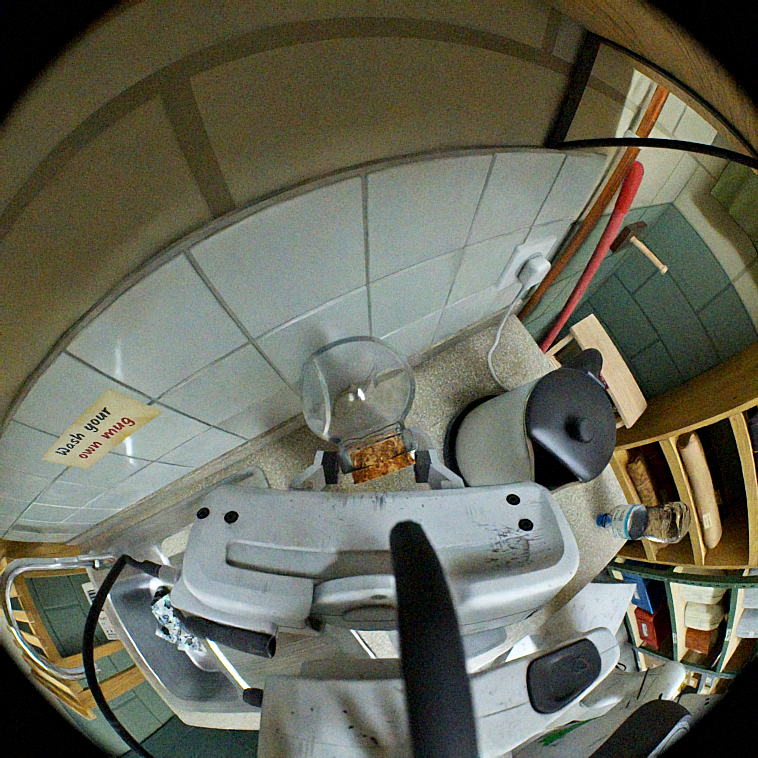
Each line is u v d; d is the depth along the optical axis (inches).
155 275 4.40
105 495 10.08
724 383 17.33
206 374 8.20
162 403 8.08
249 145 3.69
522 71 3.62
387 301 10.53
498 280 13.88
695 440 20.89
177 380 7.56
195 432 10.89
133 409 7.03
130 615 12.11
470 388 18.67
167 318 5.52
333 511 5.22
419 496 5.61
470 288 13.21
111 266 3.74
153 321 5.28
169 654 12.45
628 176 9.46
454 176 6.32
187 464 13.28
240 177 4.20
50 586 10.79
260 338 8.44
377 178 5.46
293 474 16.54
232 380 9.39
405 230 7.55
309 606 3.38
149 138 2.31
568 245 14.46
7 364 2.43
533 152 6.39
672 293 26.16
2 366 2.27
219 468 16.01
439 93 4.10
